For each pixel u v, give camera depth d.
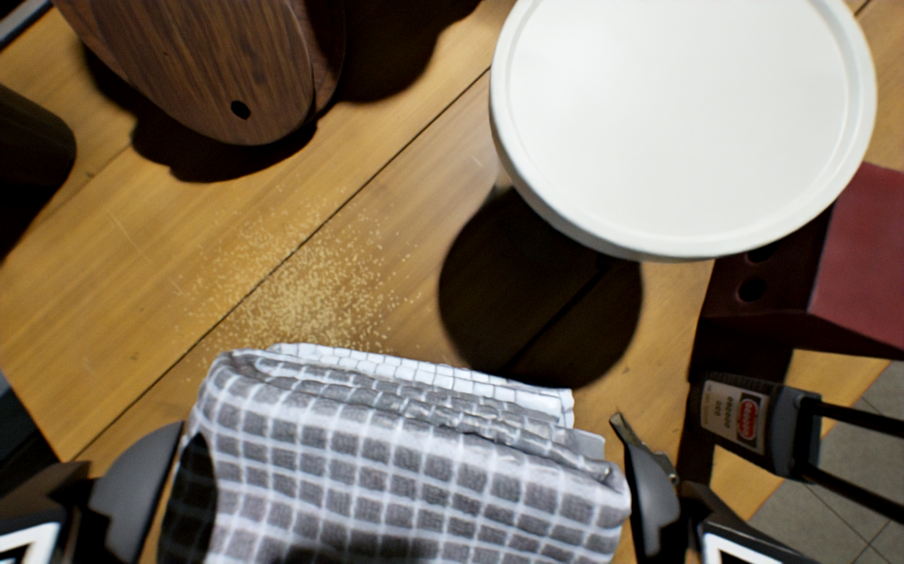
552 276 0.163
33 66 0.204
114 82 0.198
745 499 0.143
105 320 0.176
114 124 0.194
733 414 0.125
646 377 0.153
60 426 0.170
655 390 0.152
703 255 0.077
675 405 0.150
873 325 0.102
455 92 0.181
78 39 0.205
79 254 0.183
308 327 0.168
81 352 0.175
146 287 0.177
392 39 0.189
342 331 0.167
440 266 0.168
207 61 0.145
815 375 0.148
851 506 0.703
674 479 0.145
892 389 0.729
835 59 0.083
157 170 0.187
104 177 0.189
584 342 0.157
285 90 0.160
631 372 0.154
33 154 0.173
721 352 0.152
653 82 0.085
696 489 0.082
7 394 0.426
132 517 0.061
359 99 0.185
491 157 0.174
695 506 0.082
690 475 0.146
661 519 0.075
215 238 0.179
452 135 0.178
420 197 0.174
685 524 0.080
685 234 0.079
